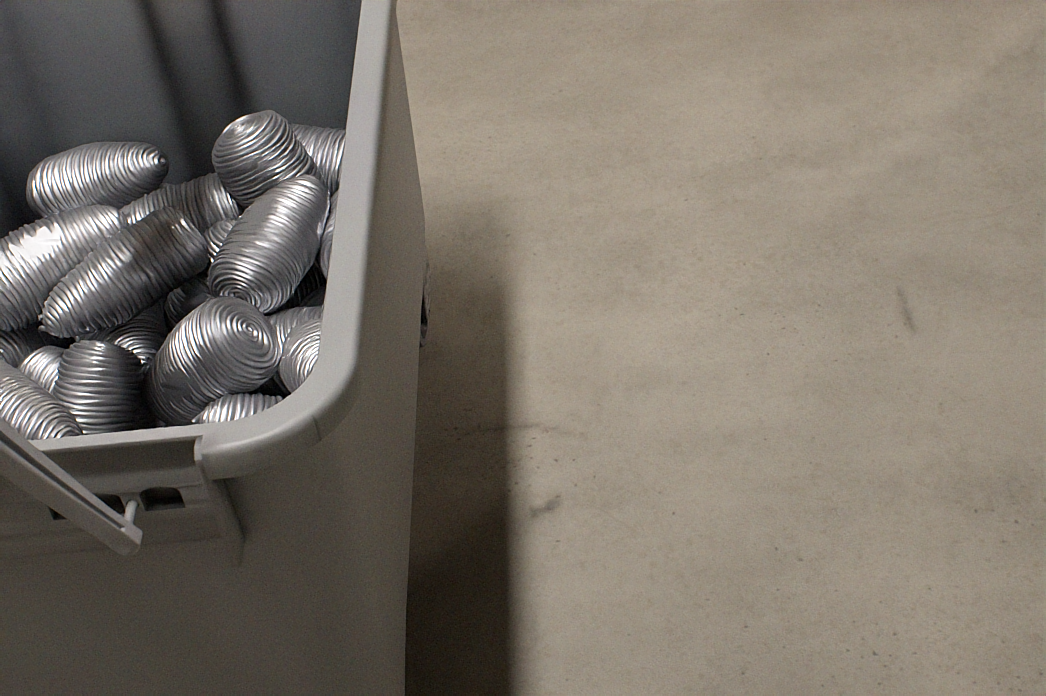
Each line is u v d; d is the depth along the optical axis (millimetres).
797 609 868
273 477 570
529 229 1172
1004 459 940
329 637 641
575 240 1155
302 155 906
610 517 935
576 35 1392
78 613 618
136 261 840
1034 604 854
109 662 642
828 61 1313
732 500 936
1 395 754
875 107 1251
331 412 555
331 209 891
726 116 1264
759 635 856
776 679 833
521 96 1321
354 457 630
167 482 555
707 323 1065
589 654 858
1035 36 1308
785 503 930
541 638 870
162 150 1017
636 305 1089
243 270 826
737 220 1153
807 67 1309
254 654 641
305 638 636
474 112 1309
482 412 1019
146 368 862
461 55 1386
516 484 965
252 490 572
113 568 600
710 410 998
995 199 1140
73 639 630
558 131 1273
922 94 1258
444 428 1011
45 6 954
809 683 829
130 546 546
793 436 973
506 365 1053
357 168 666
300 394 556
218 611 621
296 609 622
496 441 997
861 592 872
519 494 958
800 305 1070
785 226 1141
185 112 1000
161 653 639
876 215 1140
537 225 1175
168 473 553
